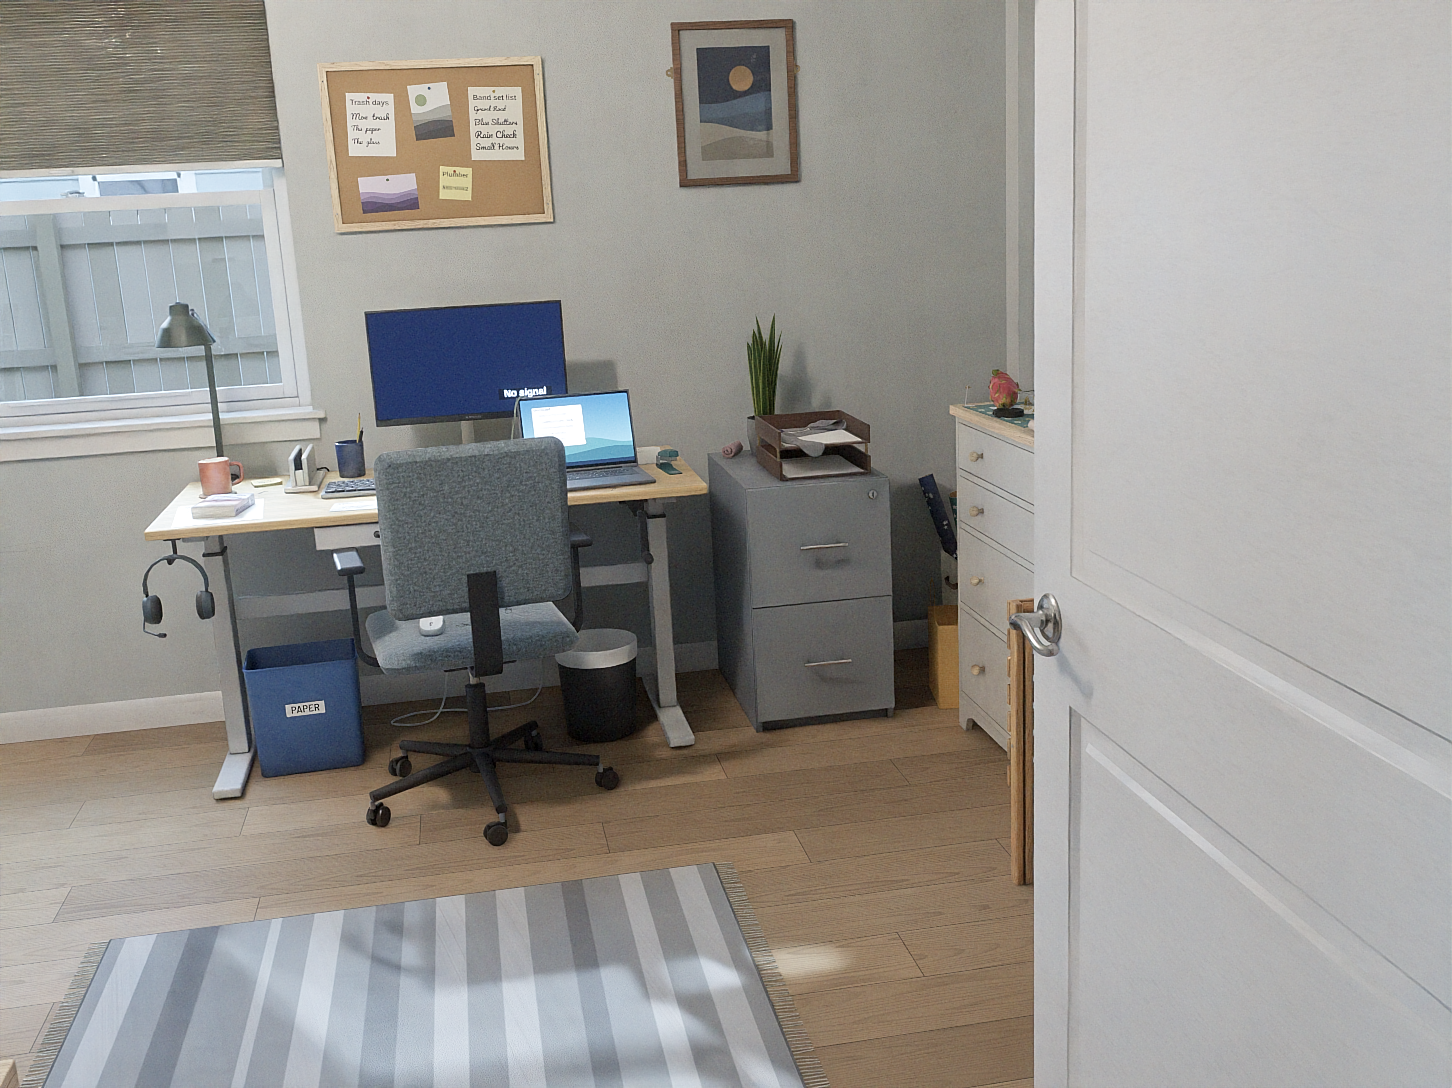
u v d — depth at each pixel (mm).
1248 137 1346
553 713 4372
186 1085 2573
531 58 4192
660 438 4523
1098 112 1646
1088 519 1771
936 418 4673
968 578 3930
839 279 4515
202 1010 2814
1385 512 1194
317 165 4165
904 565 4764
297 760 3983
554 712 4380
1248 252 1363
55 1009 2857
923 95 4436
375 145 4172
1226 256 1402
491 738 4192
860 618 4093
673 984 2822
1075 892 1931
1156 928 1688
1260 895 1452
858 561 4054
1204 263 1444
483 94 4194
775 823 3533
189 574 4353
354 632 3553
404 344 4085
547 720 4315
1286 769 1375
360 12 4097
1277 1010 1436
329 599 4084
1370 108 1167
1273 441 1350
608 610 4615
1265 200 1327
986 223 4561
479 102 4197
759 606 4030
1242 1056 1514
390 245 4250
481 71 4180
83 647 4344
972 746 3955
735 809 3625
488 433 4422
